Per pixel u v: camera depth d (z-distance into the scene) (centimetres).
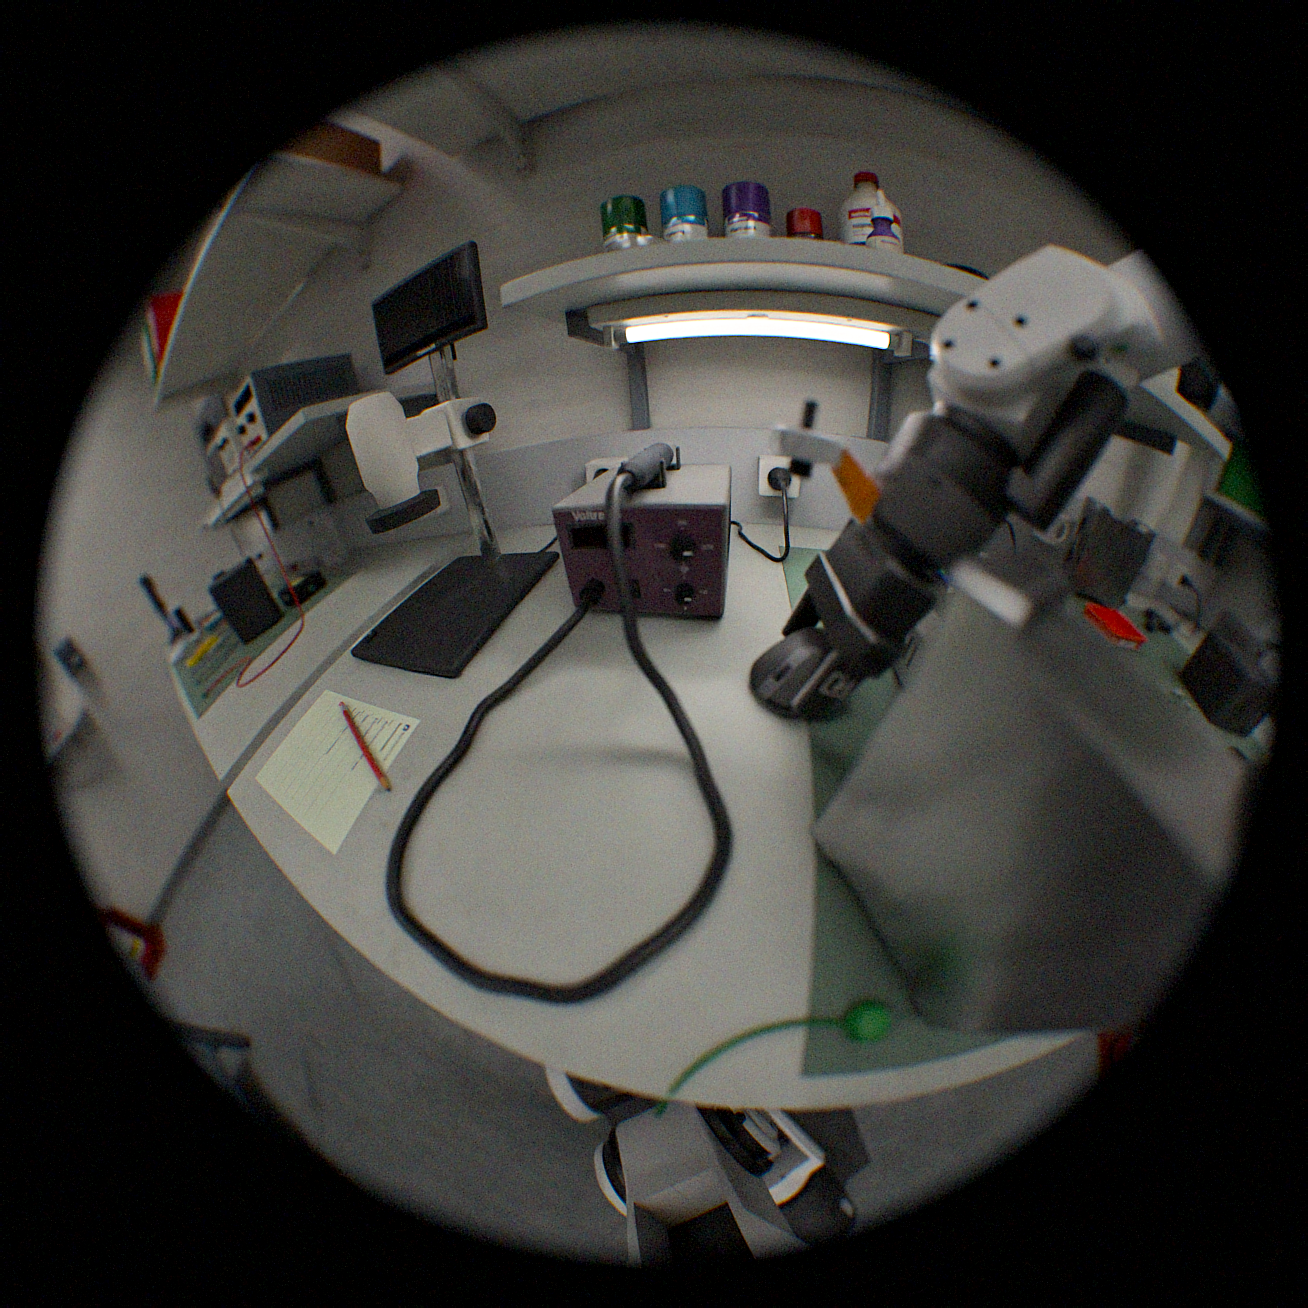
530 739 25.9
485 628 35.8
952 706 7.9
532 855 18.5
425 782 21.5
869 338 21.1
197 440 59.6
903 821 10.3
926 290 12.7
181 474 56.9
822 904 14.6
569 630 31.2
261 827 16.7
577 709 28.1
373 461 25.3
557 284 17.6
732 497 56.0
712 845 18.6
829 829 15.7
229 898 54.5
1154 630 23.8
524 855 18.5
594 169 22.4
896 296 15.5
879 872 11.9
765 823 19.3
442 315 24.7
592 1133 29.9
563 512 30.8
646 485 32.1
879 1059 7.1
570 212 28.4
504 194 25.0
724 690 28.5
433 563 59.0
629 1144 11.9
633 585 34.0
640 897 16.4
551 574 48.1
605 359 46.7
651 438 52.1
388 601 49.1
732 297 21.0
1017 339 6.6
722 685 29.0
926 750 9.0
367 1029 40.7
